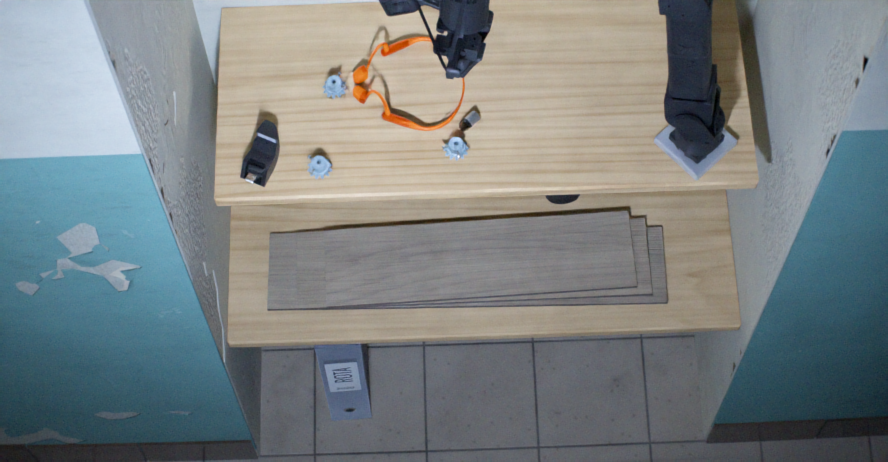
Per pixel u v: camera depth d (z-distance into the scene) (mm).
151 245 2024
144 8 1834
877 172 1899
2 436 2713
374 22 2211
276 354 2924
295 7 2223
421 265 2477
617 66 2176
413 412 2874
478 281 2465
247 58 2190
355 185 2105
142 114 1805
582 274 2467
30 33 1567
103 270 2094
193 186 2171
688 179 2102
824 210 1990
